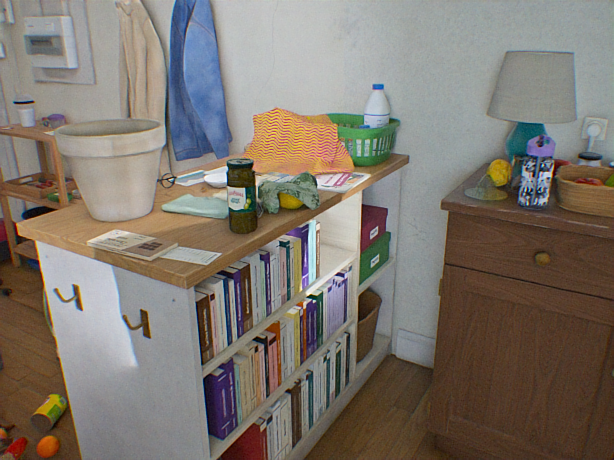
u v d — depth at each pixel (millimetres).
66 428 1781
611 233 1169
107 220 1234
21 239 3088
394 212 1961
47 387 1987
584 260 1236
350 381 1878
